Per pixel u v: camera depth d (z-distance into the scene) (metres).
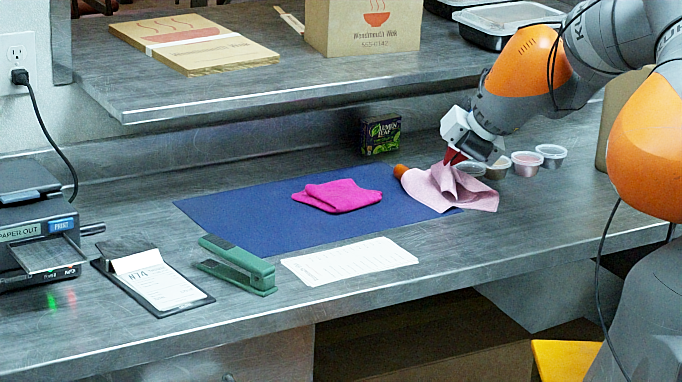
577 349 1.848
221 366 1.955
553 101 2.169
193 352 1.918
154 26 2.516
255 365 1.988
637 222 2.312
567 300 3.191
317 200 2.302
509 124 2.227
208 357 1.935
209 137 2.450
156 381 1.903
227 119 2.495
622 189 1.564
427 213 2.300
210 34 2.483
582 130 2.752
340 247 2.151
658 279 1.609
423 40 2.570
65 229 1.952
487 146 2.271
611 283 3.251
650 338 1.610
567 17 2.067
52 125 2.314
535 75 2.153
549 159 2.516
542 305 3.151
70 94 2.309
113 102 2.140
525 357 2.477
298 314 1.964
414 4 2.457
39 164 2.073
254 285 1.985
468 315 2.537
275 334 1.985
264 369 2.000
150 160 2.404
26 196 1.962
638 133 1.537
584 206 2.368
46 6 2.225
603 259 2.580
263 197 2.332
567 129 2.754
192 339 1.880
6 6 2.189
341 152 2.565
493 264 2.137
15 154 2.264
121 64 2.333
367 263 2.099
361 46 2.447
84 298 1.948
